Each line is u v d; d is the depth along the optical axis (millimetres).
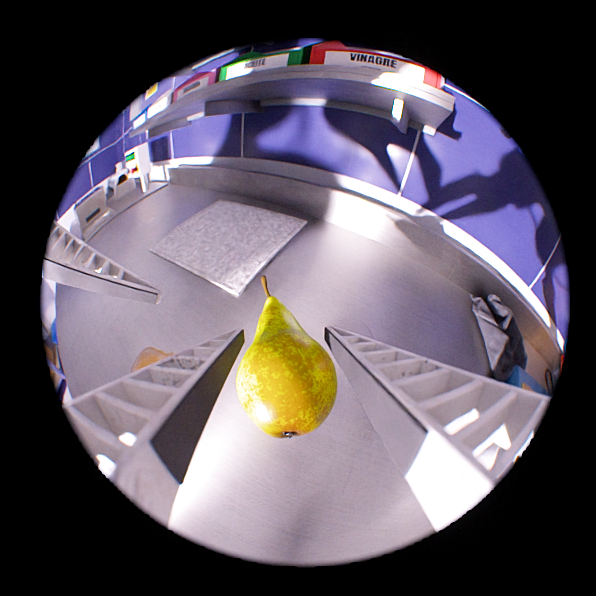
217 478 129
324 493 133
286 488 134
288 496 128
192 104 178
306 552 70
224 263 309
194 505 96
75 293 223
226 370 70
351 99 199
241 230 372
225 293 276
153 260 306
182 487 108
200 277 290
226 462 144
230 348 78
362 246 387
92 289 56
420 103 98
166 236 347
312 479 144
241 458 150
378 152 312
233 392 195
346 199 372
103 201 477
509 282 304
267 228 383
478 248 322
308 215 442
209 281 287
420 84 66
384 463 155
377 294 308
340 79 100
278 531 94
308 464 155
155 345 210
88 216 424
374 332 263
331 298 292
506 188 185
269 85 143
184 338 224
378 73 76
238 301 270
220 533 75
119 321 217
